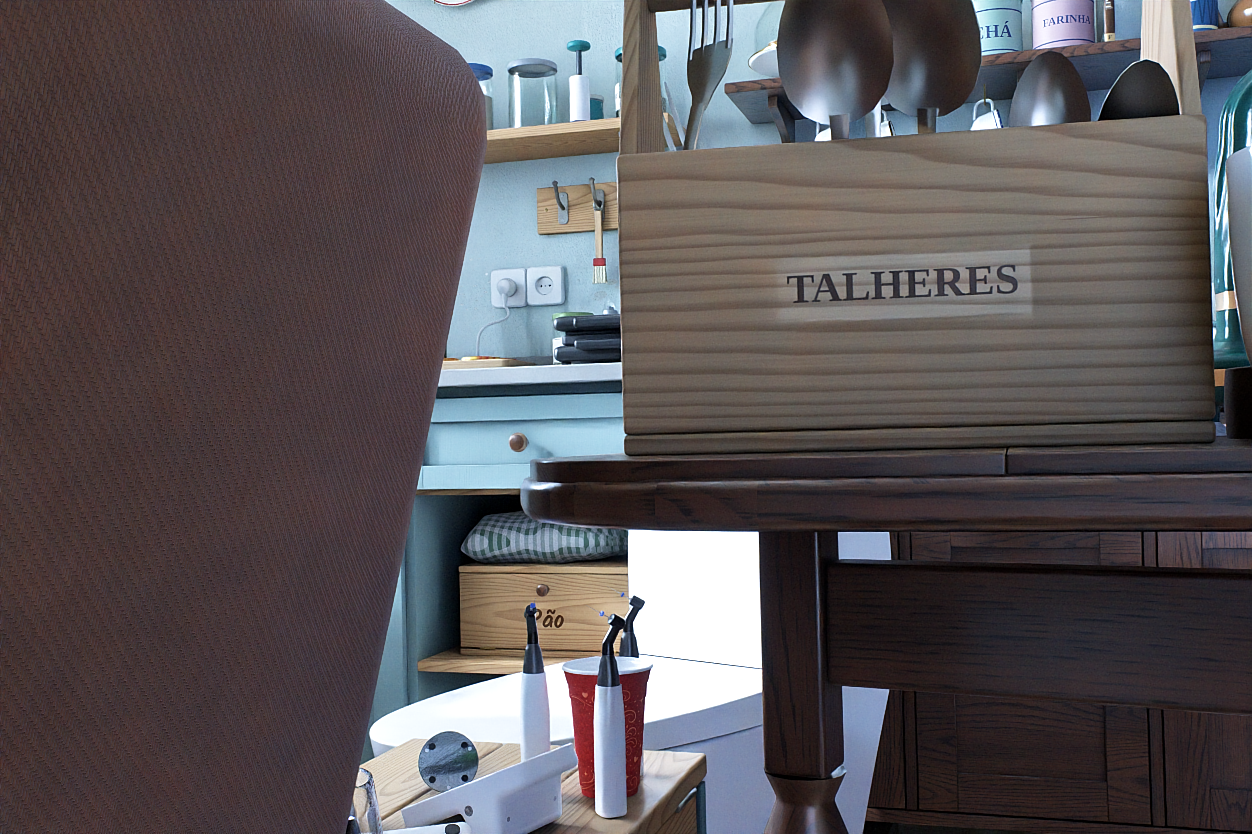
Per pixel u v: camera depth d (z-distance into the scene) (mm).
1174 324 445
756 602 1802
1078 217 451
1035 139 455
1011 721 1991
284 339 371
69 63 272
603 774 1023
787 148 471
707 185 477
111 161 289
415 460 473
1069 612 521
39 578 297
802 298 469
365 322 414
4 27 254
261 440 372
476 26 2747
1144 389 447
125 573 326
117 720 337
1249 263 402
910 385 462
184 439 337
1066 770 1967
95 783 334
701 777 1204
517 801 964
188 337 329
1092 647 516
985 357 457
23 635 296
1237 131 617
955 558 2018
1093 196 451
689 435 478
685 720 1489
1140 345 447
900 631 552
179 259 319
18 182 265
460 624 2319
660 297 480
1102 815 1945
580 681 1072
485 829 949
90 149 283
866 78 465
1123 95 455
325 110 366
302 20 348
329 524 421
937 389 460
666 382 479
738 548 1821
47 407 287
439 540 2359
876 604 557
